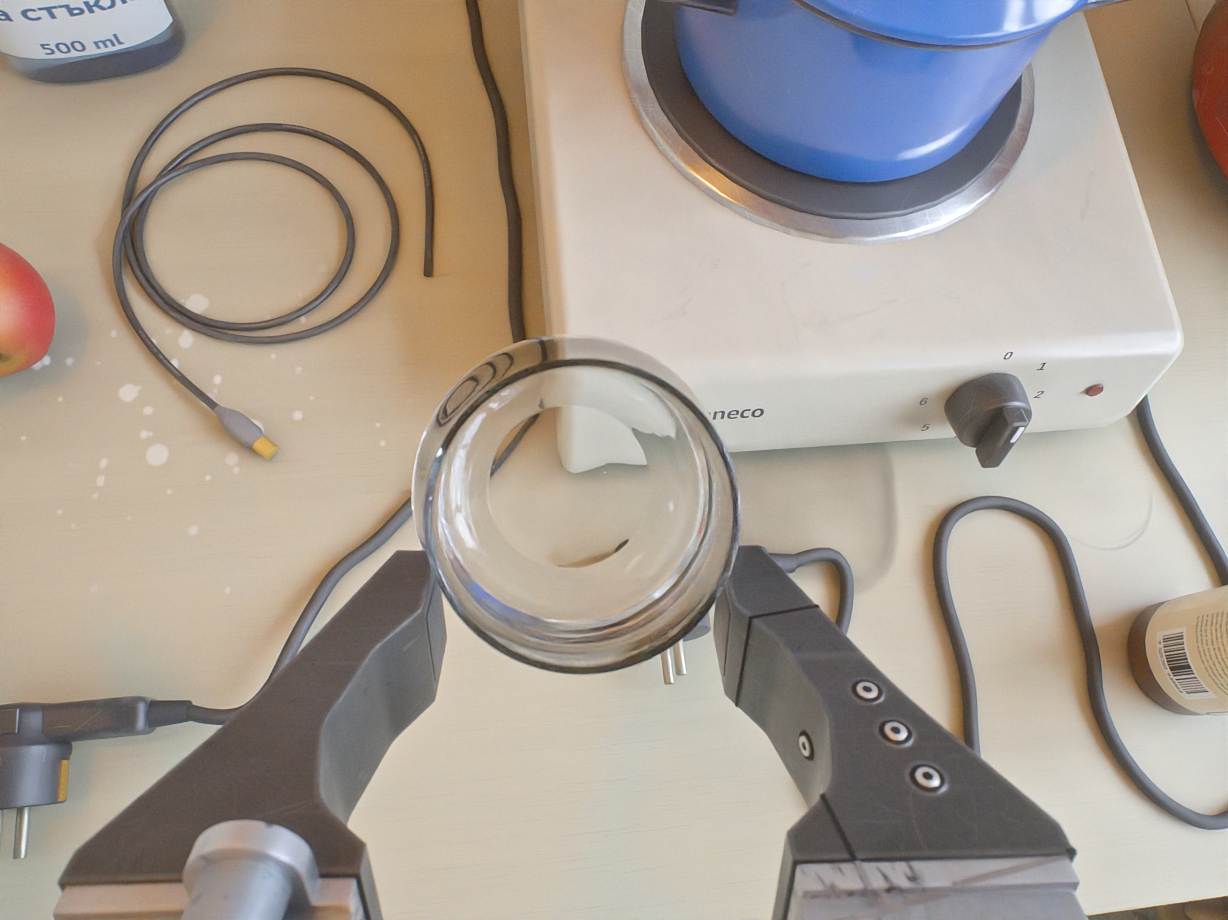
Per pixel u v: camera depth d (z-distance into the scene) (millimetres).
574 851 368
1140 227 398
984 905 123
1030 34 303
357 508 401
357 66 472
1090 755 402
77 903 120
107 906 120
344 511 400
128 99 452
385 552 397
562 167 376
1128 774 398
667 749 384
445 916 356
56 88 450
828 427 396
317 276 434
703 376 358
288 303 428
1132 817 396
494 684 385
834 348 364
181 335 417
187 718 350
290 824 130
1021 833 130
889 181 381
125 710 342
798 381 366
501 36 487
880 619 411
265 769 139
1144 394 410
